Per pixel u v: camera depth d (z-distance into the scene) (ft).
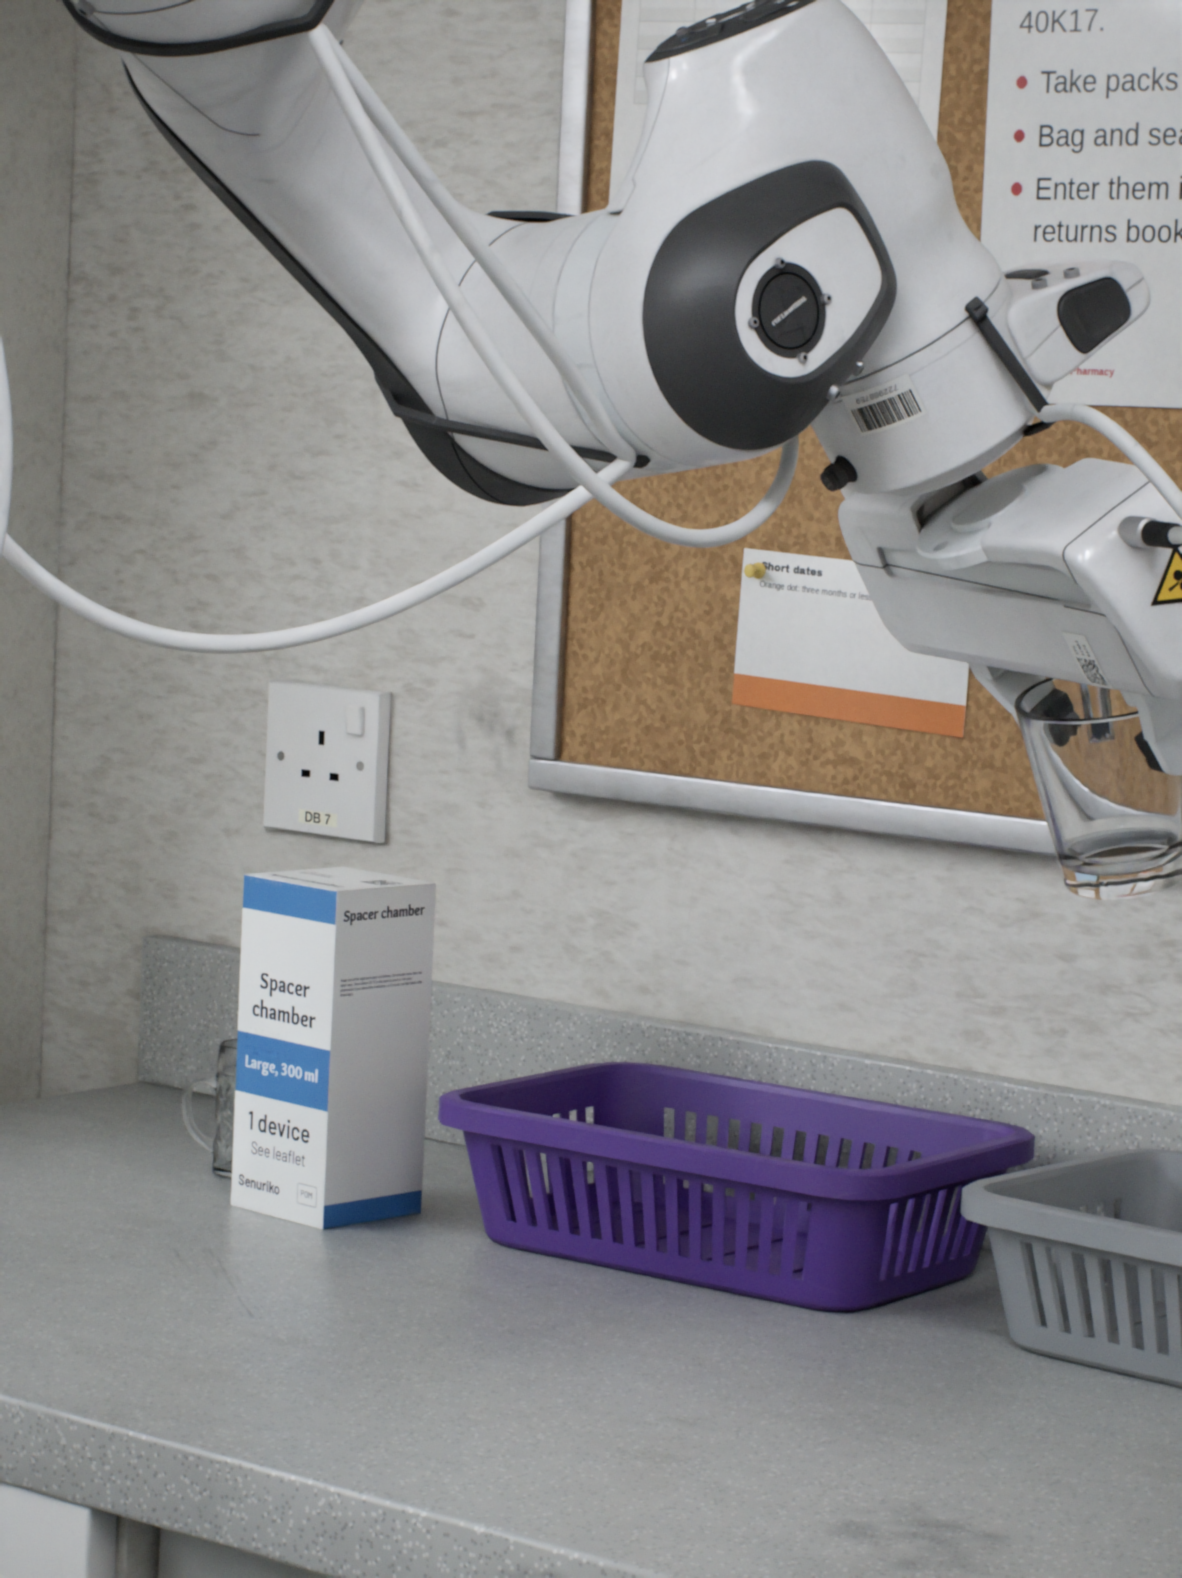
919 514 4.924
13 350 7.894
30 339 7.929
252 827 7.787
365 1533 5.092
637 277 4.363
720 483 7.019
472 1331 5.989
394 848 7.570
